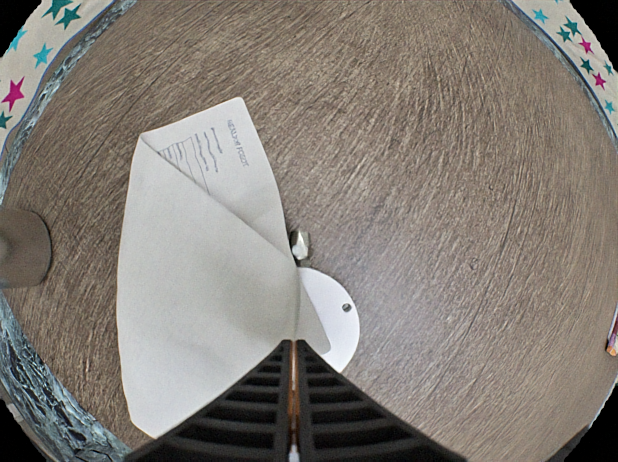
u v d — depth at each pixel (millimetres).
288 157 210
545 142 230
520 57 243
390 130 217
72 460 113
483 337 206
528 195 221
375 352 200
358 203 210
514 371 204
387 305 204
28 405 161
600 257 225
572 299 215
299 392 79
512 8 263
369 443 58
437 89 225
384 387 198
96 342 187
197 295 158
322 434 58
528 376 204
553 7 180
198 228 163
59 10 141
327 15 227
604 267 225
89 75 209
